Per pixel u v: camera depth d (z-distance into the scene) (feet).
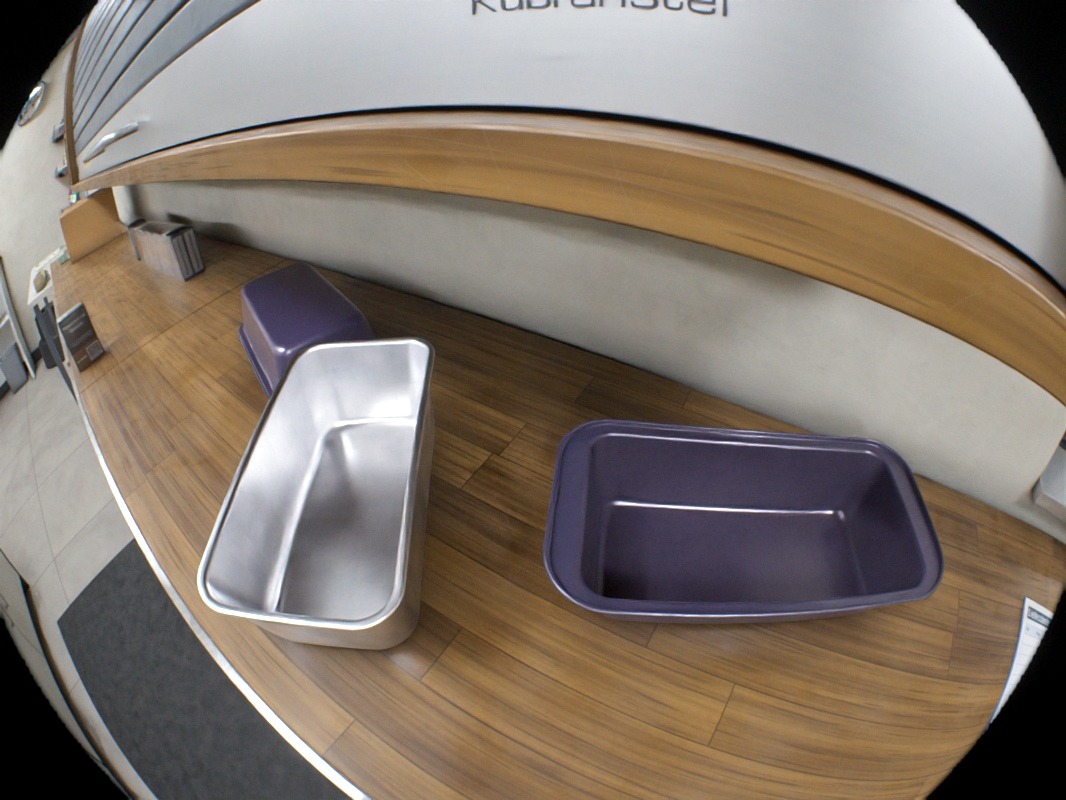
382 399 1.205
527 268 1.486
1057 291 0.165
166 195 2.951
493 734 0.640
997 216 0.193
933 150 0.208
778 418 1.274
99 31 0.842
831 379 1.110
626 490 1.015
